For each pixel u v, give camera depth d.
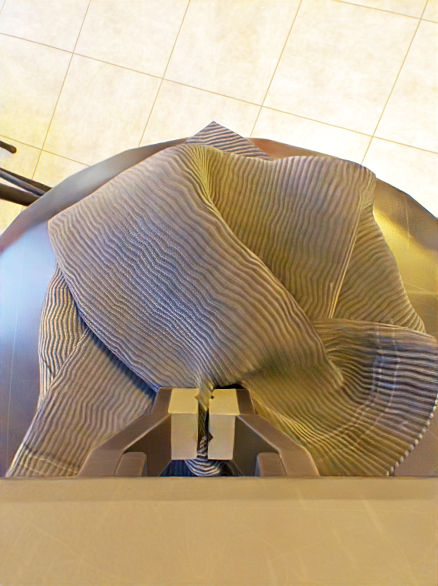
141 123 0.835
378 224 0.120
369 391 0.104
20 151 0.899
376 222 0.119
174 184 0.090
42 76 0.886
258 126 0.781
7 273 0.149
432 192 0.713
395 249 0.119
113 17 0.849
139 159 0.144
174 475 0.126
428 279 0.117
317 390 0.109
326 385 0.107
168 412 0.084
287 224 0.111
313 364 0.100
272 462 0.065
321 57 0.755
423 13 0.716
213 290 0.088
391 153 0.728
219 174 0.117
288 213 0.111
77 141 0.868
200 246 0.087
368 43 0.737
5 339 0.149
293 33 0.766
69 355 0.120
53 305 0.126
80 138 0.866
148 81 0.832
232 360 0.090
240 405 0.089
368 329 0.102
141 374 0.107
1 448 0.149
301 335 0.095
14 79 0.902
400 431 0.090
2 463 0.149
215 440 0.087
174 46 0.819
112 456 0.065
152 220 0.093
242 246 0.089
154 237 0.093
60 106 0.877
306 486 0.051
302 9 0.763
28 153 0.895
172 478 0.052
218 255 0.087
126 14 0.842
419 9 0.718
